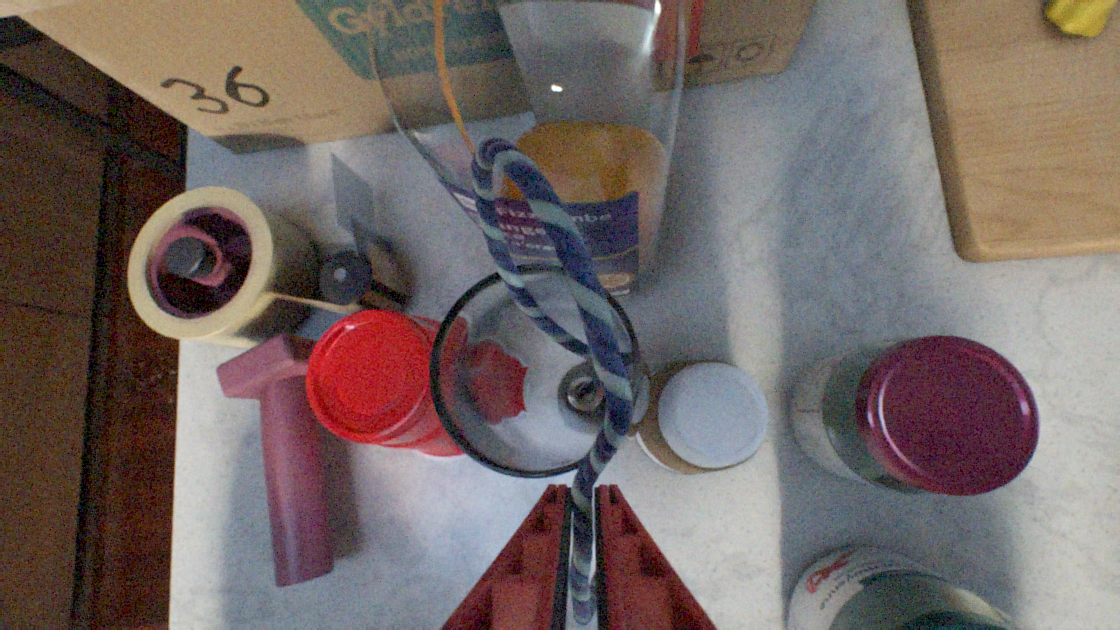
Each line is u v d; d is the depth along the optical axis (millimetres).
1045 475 296
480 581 69
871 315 324
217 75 319
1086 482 293
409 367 249
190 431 369
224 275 338
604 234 214
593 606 140
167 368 1408
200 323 323
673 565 312
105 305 1454
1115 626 279
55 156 1308
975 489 203
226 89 332
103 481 1371
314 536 304
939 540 297
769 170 350
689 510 317
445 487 339
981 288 319
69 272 1303
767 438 319
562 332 145
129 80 317
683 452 222
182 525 357
